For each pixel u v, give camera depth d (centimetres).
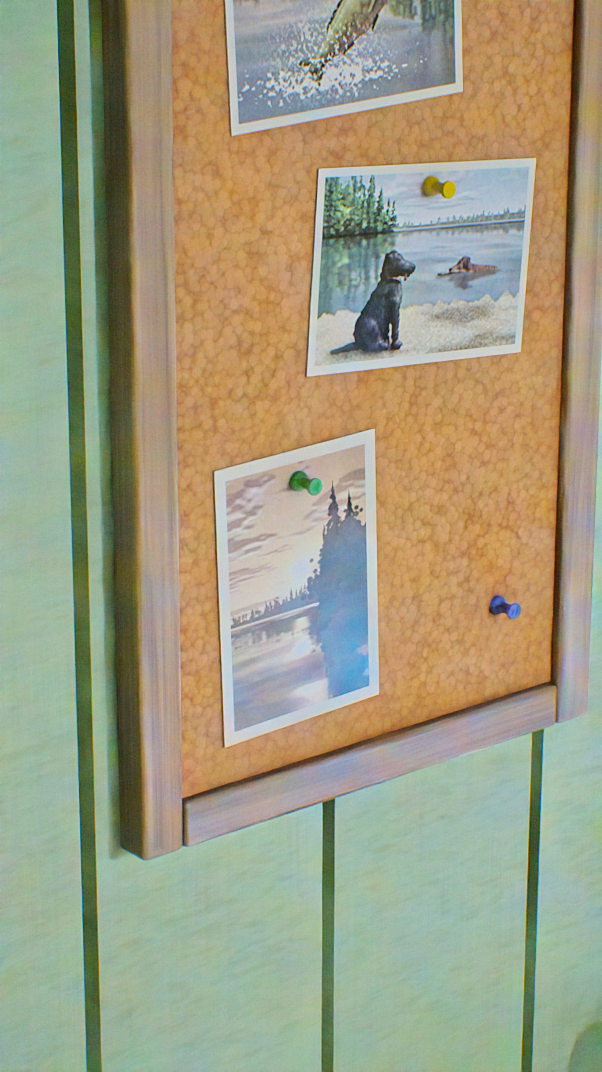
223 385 106.2
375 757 116.5
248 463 108.0
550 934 130.8
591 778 129.8
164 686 107.4
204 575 108.1
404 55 107.9
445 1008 127.0
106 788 109.4
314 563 111.8
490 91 111.7
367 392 111.4
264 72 103.4
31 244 100.1
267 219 105.5
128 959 112.7
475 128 111.7
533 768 127.6
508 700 121.5
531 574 121.0
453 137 111.0
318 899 119.3
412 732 117.8
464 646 119.3
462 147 111.4
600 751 129.7
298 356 108.4
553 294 117.3
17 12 97.1
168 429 104.1
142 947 113.0
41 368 101.9
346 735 115.8
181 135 101.6
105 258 102.6
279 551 110.3
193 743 110.0
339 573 112.9
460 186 111.8
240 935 116.7
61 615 105.6
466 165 111.7
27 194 99.5
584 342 118.5
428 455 114.7
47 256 100.8
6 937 108.0
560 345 118.4
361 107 107.1
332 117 106.4
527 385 117.7
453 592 117.9
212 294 104.6
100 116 100.7
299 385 108.8
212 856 114.4
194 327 104.5
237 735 111.4
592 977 133.8
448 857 124.4
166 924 113.6
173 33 100.2
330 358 109.5
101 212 101.9
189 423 105.5
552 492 120.5
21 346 101.0
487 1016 129.2
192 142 102.1
